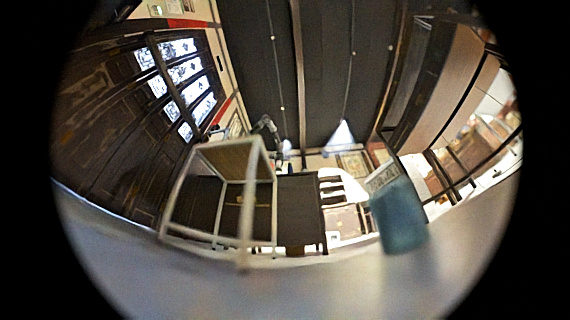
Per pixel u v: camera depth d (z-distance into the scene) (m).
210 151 0.852
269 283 0.225
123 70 0.360
